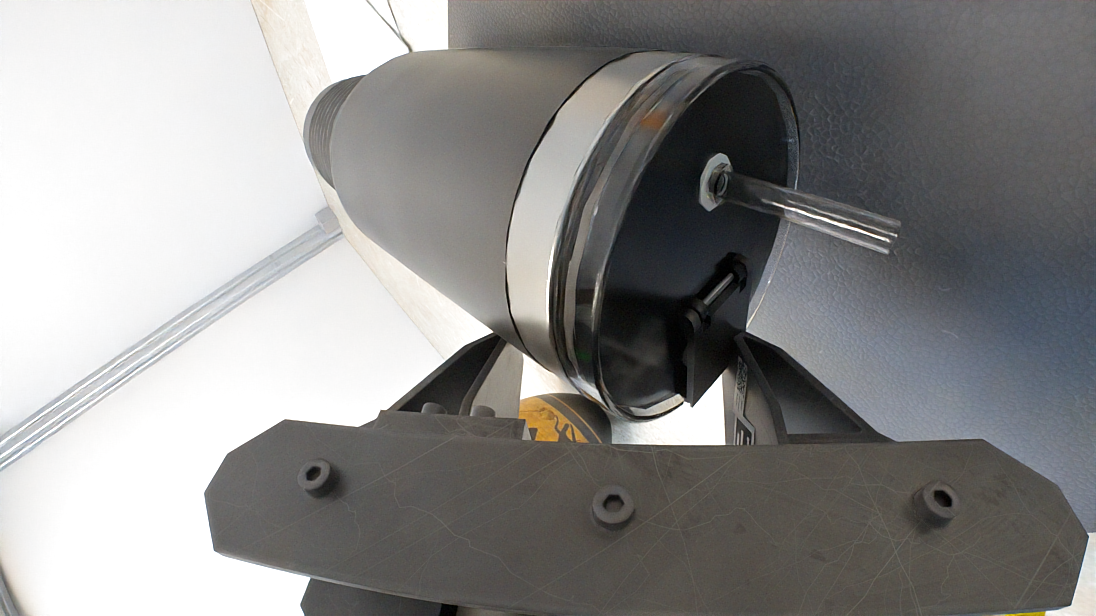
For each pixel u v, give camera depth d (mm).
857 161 125
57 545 612
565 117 73
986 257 110
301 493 53
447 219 92
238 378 805
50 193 467
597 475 52
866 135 118
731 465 51
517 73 88
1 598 547
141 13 415
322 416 814
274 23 476
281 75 592
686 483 50
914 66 98
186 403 763
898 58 100
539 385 524
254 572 678
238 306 862
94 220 538
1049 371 111
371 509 51
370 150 117
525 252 76
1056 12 71
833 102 120
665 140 66
